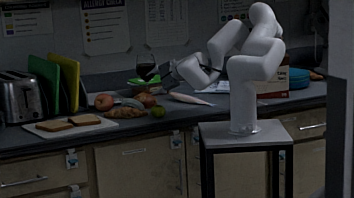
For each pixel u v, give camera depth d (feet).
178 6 12.491
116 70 12.254
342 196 4.826
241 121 10.005
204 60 10.481
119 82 12.293
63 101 11.073
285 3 13.557
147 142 10.691
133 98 11.298
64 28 11.629
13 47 11.319
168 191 11.127
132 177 10.743
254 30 10.055
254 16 10.223
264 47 9.817
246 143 9.734
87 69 12.029
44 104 10.894
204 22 12.840
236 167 11.625
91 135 10.111
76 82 10.791
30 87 10.432
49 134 9.991
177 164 11.061
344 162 4.737
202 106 11.372
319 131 12.252
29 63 11.285
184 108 11.276
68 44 11.741
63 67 11.069
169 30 12.540
